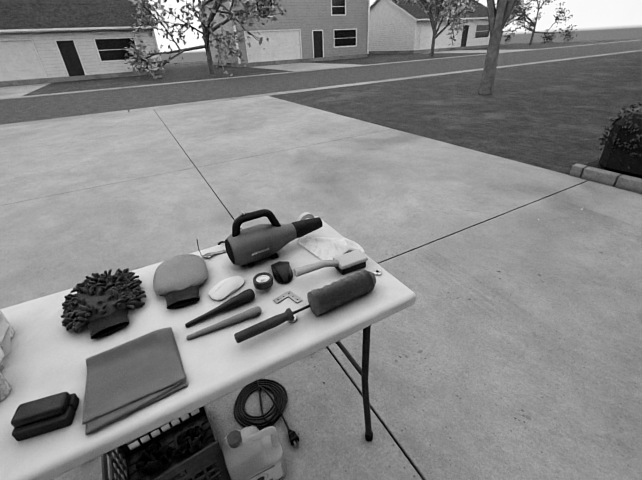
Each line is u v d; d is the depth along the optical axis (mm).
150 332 830
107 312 901
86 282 993
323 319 884
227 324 870
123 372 752
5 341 824
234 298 928
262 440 1173
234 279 1014
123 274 1038
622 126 3239
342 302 901
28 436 640
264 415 1400
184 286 986
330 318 886
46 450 623
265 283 962
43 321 931
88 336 872
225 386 733
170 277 1015
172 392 710
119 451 1237
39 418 639
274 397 1471
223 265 1128
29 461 608
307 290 991
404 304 943
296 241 1242
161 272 1047
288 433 1332
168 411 685
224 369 761
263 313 915
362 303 930
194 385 729
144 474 1235
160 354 790
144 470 1216
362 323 883
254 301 960
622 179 3200
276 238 1104
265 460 1115
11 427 666
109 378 739
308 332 847
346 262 1039
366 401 1221
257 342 826
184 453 1254
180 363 771
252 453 1065
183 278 1007
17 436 632
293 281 1033
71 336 875
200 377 746
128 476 1222
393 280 1013
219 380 737
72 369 782
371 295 958
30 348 846
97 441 635
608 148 3428
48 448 626
